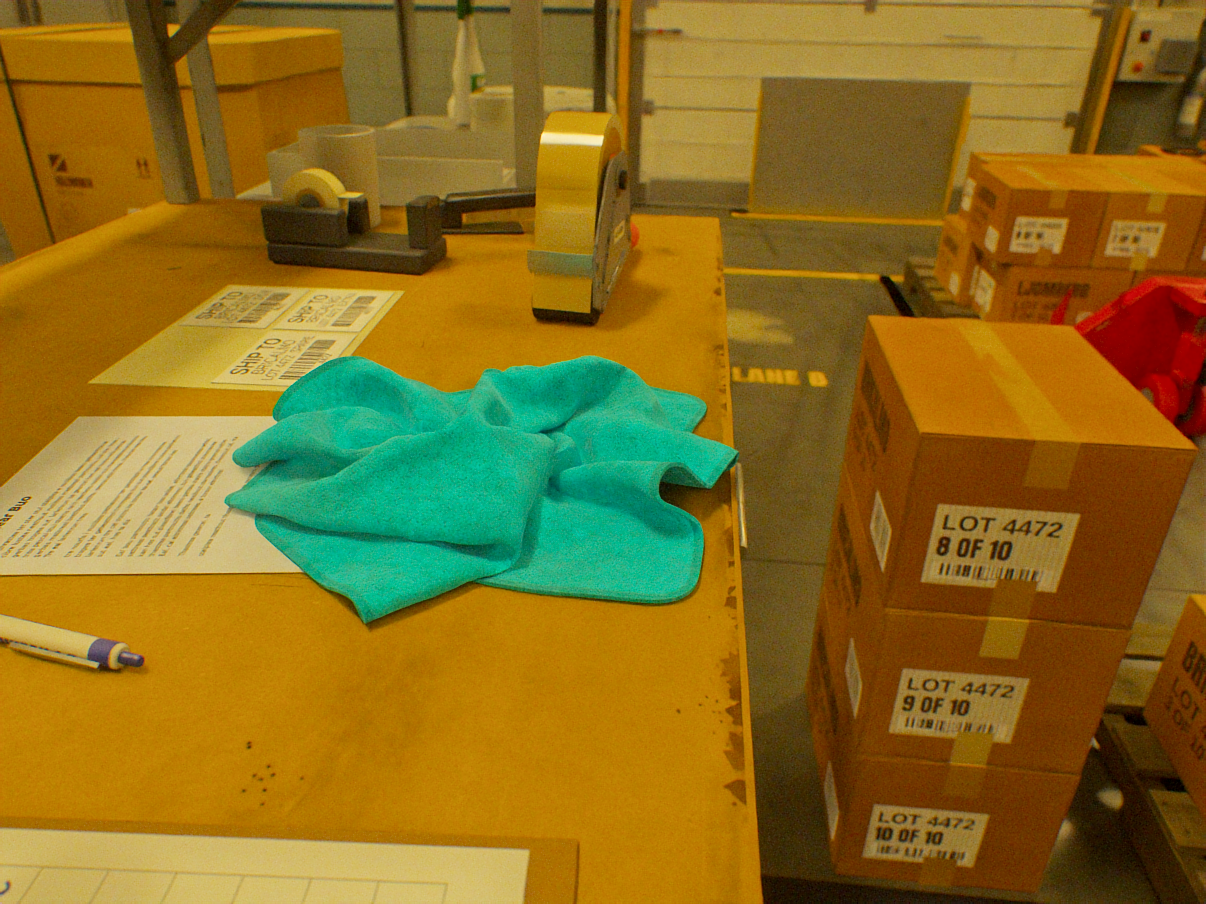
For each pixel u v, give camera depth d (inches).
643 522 17.89
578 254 26.85
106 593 15.85
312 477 19.05
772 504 90.71
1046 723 46.33
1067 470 39.65
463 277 32.74
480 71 72.64
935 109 186.81
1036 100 190.06
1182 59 179.05
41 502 18.43
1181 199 111.15
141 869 10.81
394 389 21.62
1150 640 65.35
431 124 74.09
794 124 191.36
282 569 16.48
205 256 34.67
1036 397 43.10
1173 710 55.04
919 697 46.45
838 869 52.95
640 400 20.58
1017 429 40.07
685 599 15.93
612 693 13.81
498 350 26.40
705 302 30.60
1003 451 39.61
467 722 13.24
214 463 20.00
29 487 18.96
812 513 89.28
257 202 42.93
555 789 12.17
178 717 13.24
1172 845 50.47
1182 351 101.23
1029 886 52.03
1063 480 39.90
